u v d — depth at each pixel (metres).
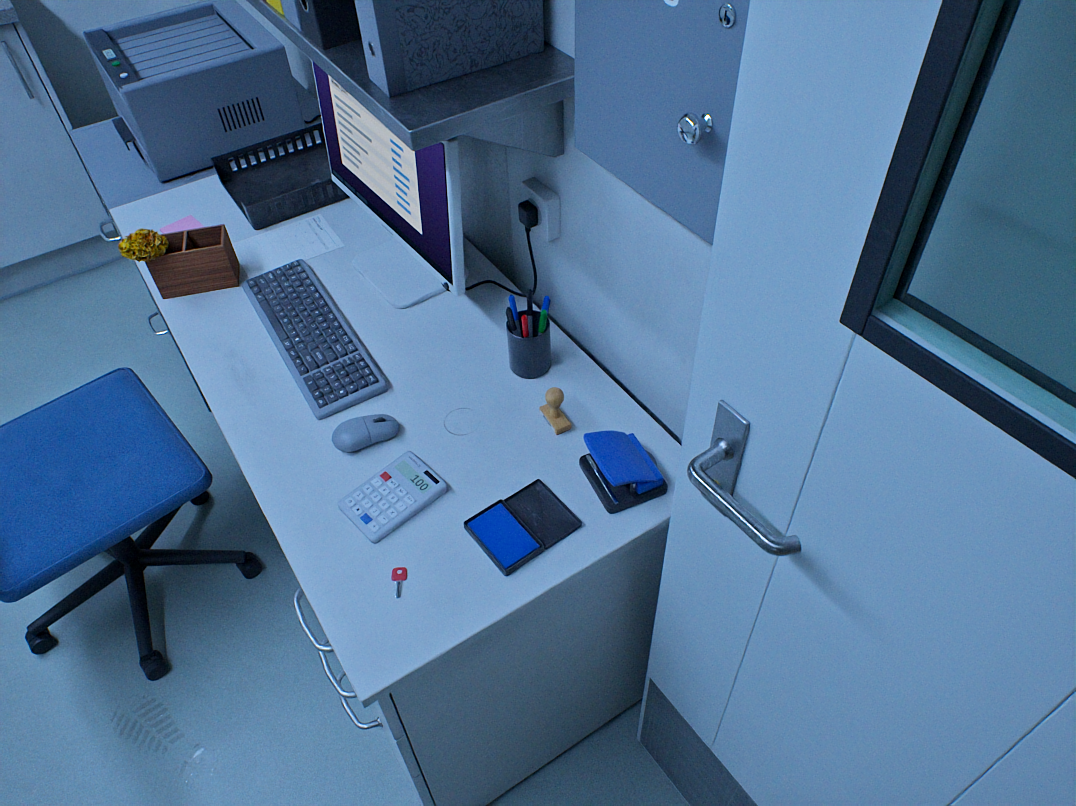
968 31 0.478
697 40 0.828
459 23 1.103
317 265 1.676
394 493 1.242
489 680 1.241
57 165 2.600
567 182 1.356
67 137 2.566
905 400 0.654
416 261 1.652
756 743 1.199
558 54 1.191
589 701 1.559
